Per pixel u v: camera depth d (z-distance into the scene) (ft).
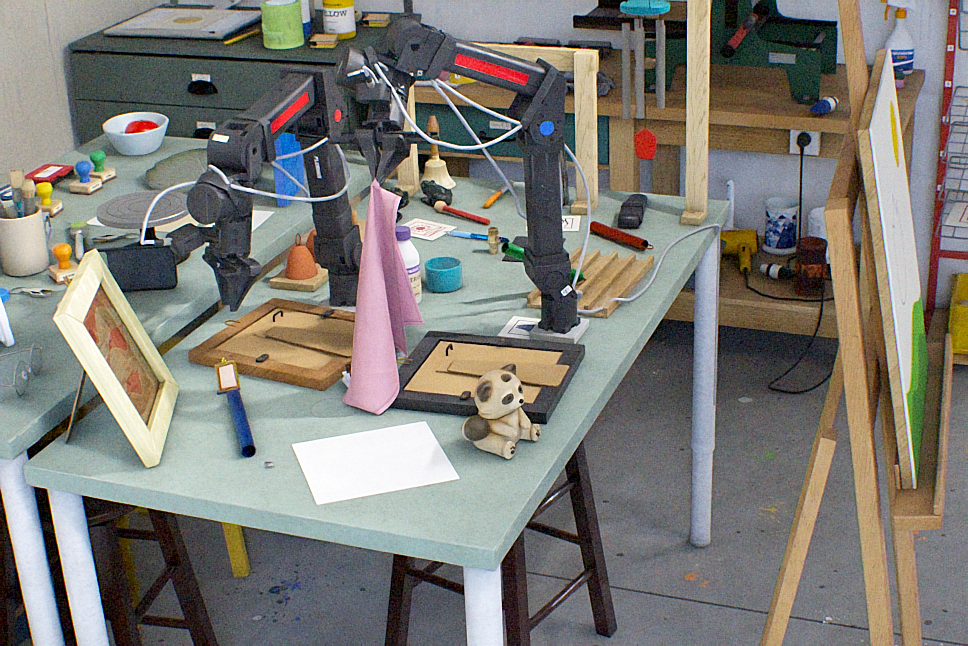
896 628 10.401
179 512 7.171
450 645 10.455
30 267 9.289
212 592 11.140
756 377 14.012
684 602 10.811
